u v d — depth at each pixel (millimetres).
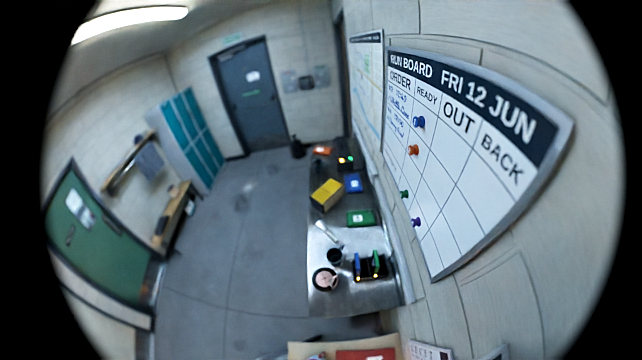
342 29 1602
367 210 1000
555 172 70
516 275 113
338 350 569
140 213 1291
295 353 562
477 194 208
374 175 932
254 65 2217
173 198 1957
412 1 231
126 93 921
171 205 1847
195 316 1102
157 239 1396
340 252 786
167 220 1617
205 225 2094
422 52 272
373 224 936
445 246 305
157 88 1536
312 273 777
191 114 2117
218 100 2366
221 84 2256
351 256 827
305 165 2848
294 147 2848
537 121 82
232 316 1197
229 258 1717
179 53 1575
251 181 2707
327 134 3084
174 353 606
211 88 2189
